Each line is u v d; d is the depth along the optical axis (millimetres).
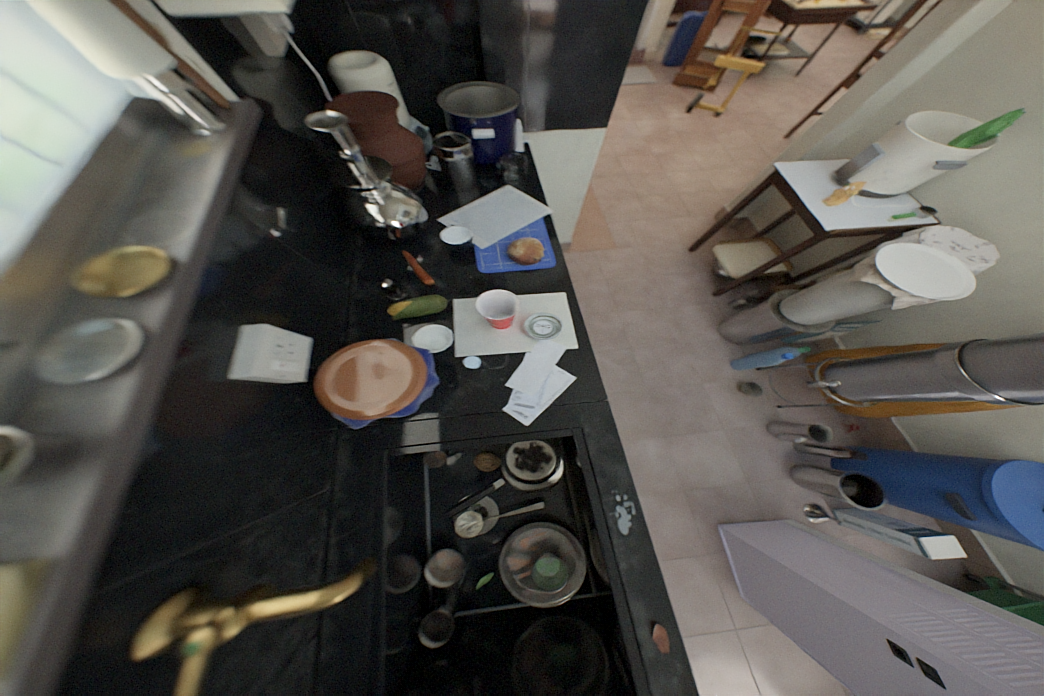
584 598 610
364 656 415
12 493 224
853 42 2880
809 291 1037
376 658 415
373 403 438
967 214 934
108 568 231
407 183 758
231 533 329
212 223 361
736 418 1295
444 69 815
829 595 722
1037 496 778
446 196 823
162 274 308
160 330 287
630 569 460
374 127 615
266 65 526
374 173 564
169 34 377
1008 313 890
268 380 402
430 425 553
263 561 360
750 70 2026
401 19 703
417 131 824
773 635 985
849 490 1087
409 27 719
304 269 534
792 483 1185
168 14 360
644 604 442
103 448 238
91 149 332
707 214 1841
